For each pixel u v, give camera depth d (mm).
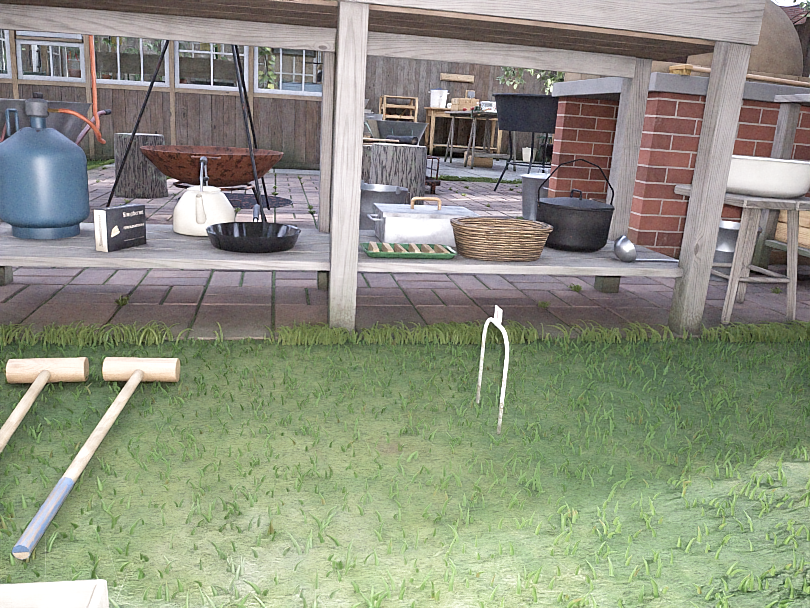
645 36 1754
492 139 12037
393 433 1238
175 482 1027
